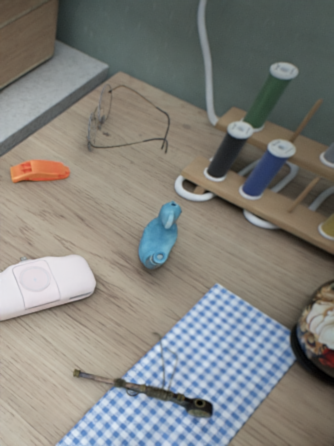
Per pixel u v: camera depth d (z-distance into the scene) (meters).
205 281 0.416
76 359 0.370
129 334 0.384
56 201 0.473
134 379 0.357
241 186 0.453
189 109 0.561
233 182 0.460
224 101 0.556
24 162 0.488
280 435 0.337
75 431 0.334
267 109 0.421
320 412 0.348
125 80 0.595
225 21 0.500
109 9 0.584
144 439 0.332
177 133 0.536
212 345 0.376
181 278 0.418
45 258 0.393
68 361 0.369
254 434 0.337
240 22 0.491
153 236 0.412
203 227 0.453
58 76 0.600
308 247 0.439
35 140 0.528
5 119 0.549
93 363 0.368
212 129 0.539
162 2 0.533
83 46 0.647
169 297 0.406
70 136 0.532
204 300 0.400
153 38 0.567
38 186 0.485
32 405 0.348
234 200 0.451
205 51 0.483
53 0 0.551
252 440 0.335
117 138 0.531
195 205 0.470
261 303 0.403
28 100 0.571
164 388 0.354
